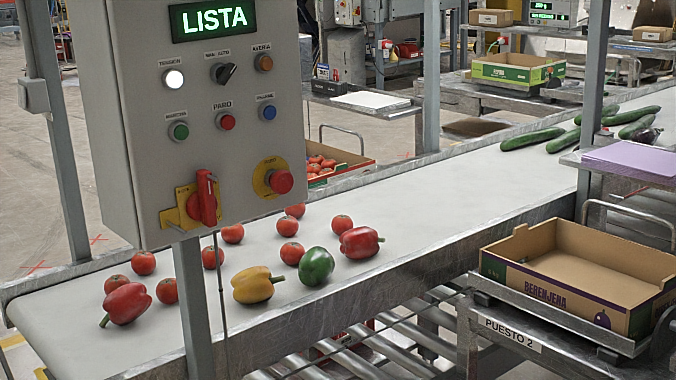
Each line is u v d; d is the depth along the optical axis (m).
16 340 3.250
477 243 1.869
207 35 1.016
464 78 4.175
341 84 2.698
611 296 1.696
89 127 1.094
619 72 6.821
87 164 5.727
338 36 7.328
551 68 3.710
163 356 1.375
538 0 4.013
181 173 1.048
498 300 1.766
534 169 2.386
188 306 1.307
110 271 1.804
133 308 1.513
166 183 1.037
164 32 0.980
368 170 2.460
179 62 1.004
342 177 2.391
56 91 1.676
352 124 6.510
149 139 1.004
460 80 4.243
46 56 1.643
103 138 1.058
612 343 1.499
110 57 0.962
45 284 1.737
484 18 4.295
